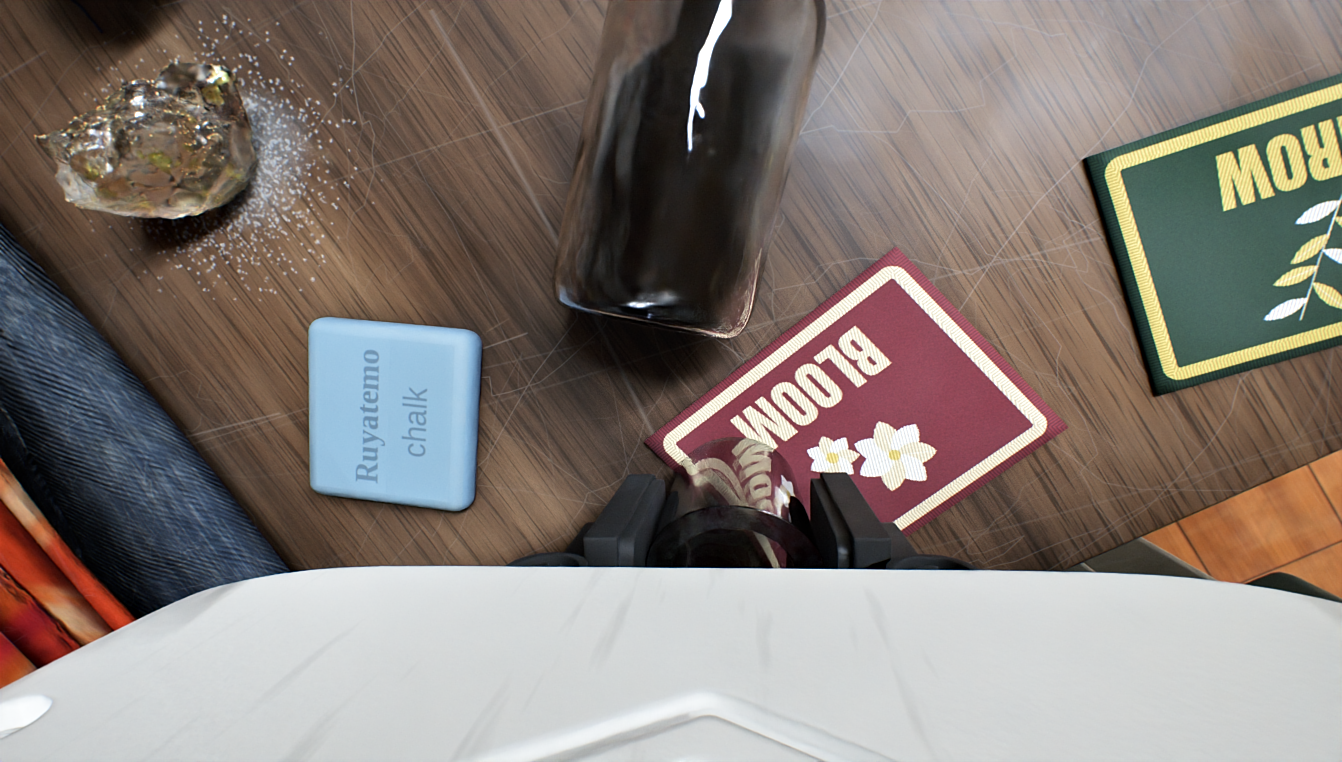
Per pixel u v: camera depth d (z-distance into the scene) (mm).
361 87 137
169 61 140
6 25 143
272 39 137
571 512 150
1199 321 127
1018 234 129
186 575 143
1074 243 128
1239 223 123
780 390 139
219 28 138
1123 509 137
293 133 141
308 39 136
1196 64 120
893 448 138
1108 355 131
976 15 122
